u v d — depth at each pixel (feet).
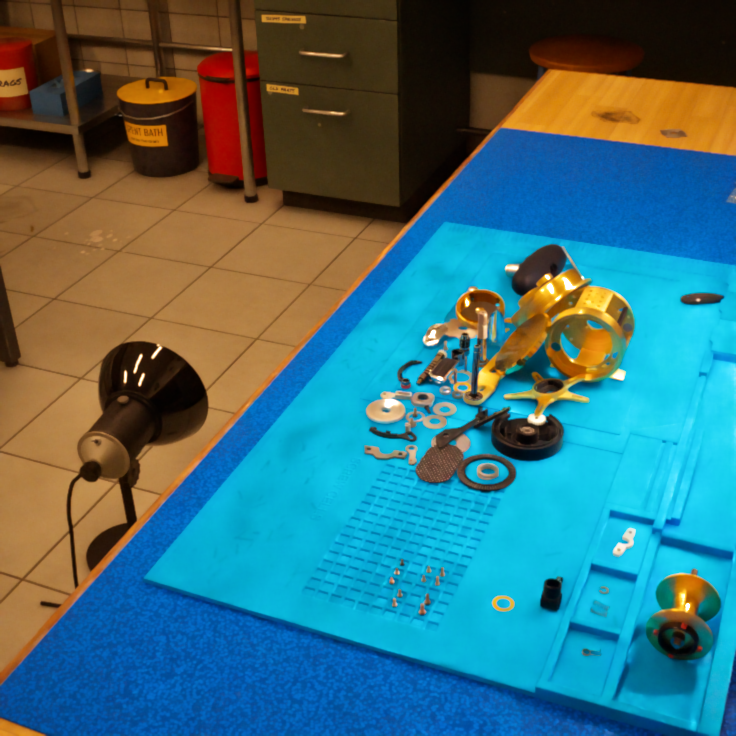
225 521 2.641
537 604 2.374
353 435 2.931
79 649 2.312
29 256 10.008
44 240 10.296
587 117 5.085
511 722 2.119
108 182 11.483
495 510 2.657
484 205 4.233
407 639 2.297
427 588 2.426
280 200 10.939
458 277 3.695
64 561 6.449
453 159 11.391
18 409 7.848
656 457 2.780
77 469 7.218
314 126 9.977
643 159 4.603
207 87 10.801
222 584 2.454
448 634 2.306
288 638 2.326
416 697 2.179
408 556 2.525
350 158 9.999
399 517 2.645
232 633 2.342
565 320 3.047
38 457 7.343
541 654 2.250
